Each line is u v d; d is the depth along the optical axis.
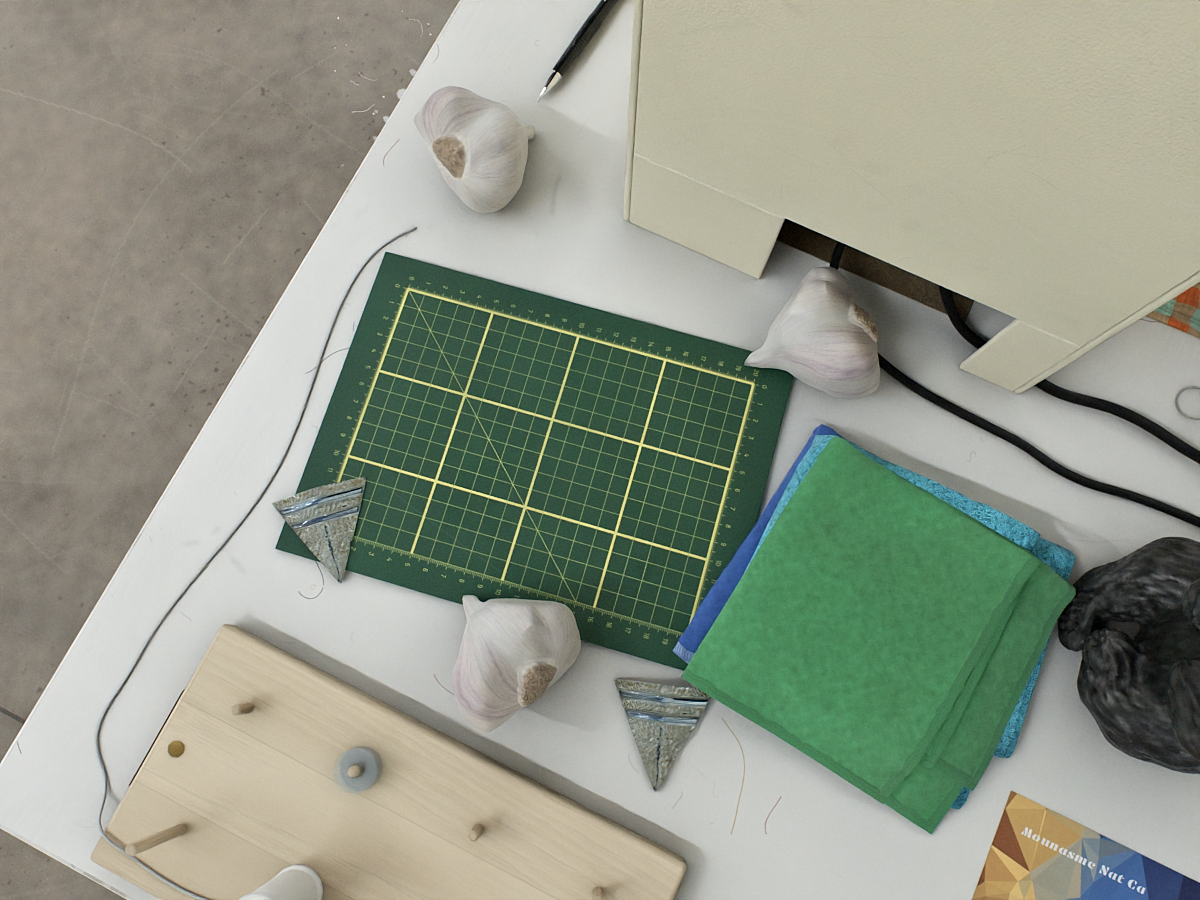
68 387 1.279
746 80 0.365
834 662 0.448
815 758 0.453
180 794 0.445
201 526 0.489
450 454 0.495
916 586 0.457
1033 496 0.492
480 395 0.503
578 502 0.489
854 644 0.450
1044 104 0.306
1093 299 0.393
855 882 0.448
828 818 0.455
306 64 1.396
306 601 0.480
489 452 0.495
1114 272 0.370
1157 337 0.513
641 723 0.461
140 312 1.304
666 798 0.457
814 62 0.338
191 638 0.476
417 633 0.476
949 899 0.446
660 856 0.438
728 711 0.467
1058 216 0.355
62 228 1.334
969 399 0.505
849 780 0.452
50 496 1.243
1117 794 0.457
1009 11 0.279
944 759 0.444
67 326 1.300
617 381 0.505
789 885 0.448
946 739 0.442
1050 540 0.487
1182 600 0.428
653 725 0.460
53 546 1.228
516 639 0.424
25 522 1.235
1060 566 0.470
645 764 0.458
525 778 0.450
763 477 0.492
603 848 0.439
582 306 0.515
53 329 1.299
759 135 0.395
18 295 1.311
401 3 1.421
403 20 1.414
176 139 1.367
